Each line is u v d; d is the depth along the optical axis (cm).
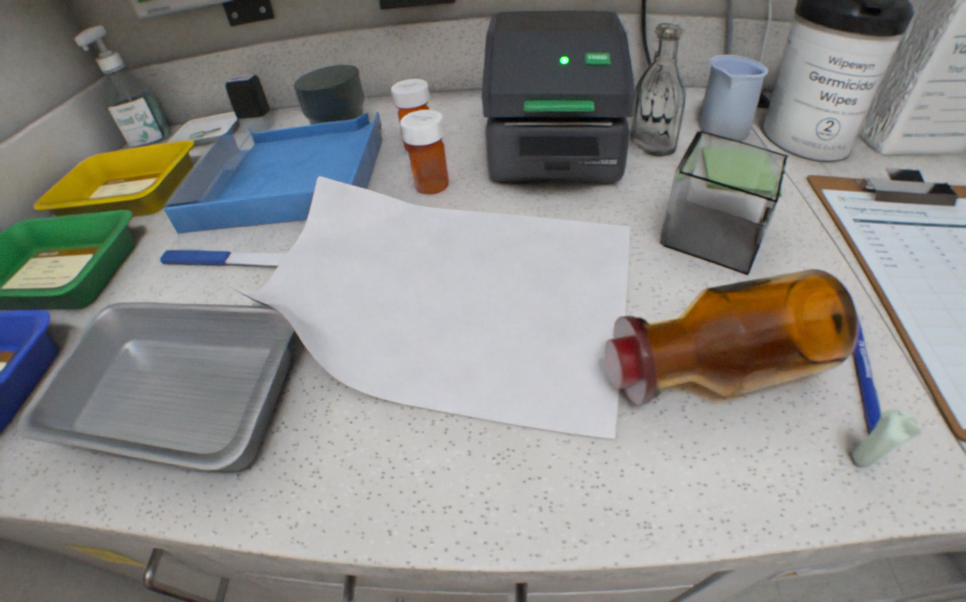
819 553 23.8
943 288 34.0
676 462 27.1
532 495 26.5
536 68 41.1
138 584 64.5
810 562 35.9
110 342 34.7
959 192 43.3
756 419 28.5
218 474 28.1
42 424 27.8
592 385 31.2
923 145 48.2
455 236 42.6
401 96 48.0
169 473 28.1
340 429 30.2
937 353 29.8
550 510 25.8
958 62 41.1
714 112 50.5
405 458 28.6
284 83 63.8
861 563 41.1
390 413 30.9
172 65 60.8
